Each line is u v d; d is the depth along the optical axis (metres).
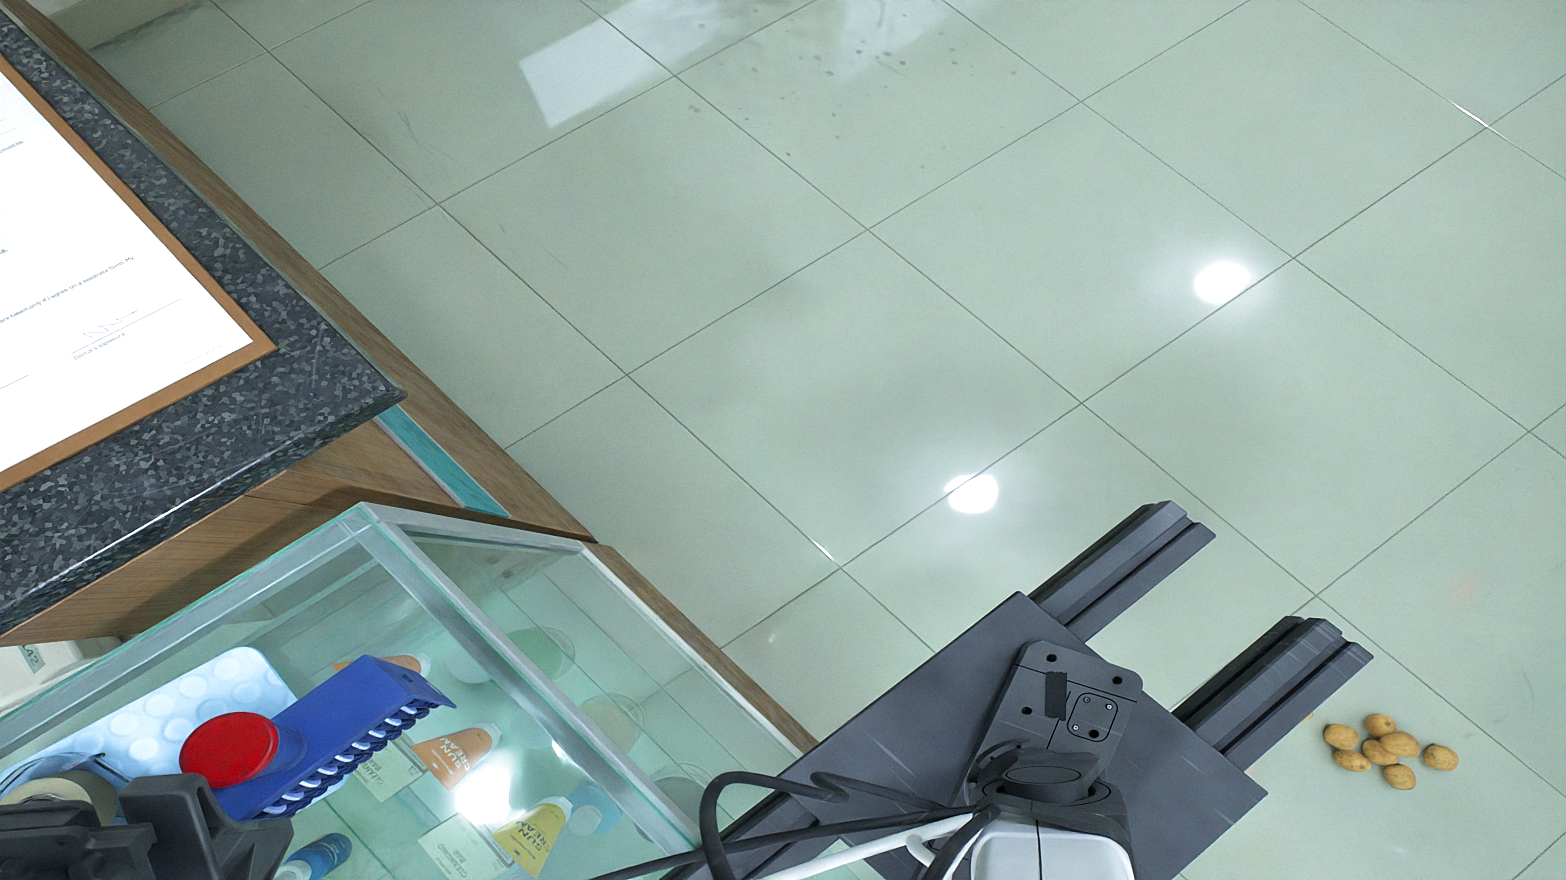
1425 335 1.664
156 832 0.265
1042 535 1.547
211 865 0.271
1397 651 1.504
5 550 0.461
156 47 1.787
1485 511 1.573
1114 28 1.842
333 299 1.386
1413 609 1.524
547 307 1.648
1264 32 1.846
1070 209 1.723
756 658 1.482
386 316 1.637
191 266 0.503
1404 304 1.681
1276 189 1.744
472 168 1.724
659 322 1.643
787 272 1.675
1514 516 1.572
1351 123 1.789
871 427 1.595
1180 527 0.534
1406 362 1.648
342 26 1.809
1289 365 1.642
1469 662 1.501
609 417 1.591
